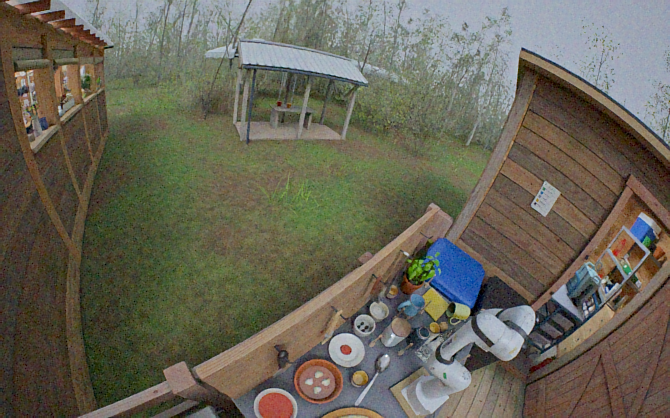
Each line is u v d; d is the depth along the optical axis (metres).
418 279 1.034
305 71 5.210
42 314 0.399
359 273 0.569
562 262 1.020
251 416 0.458
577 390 0.625
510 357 0.356
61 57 0.755
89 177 1.890
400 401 0.586
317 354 0.715
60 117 1.036
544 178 1.043
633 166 0.507
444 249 1.463
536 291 1.196
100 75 2.415
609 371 0.448
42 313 0.402
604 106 0.537
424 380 0.607
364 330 0.826
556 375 0.953
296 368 0.650
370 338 0.817
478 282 1.257
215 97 6.711
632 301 0.558
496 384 1.311
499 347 0.379
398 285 1.094
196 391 0.467
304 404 0.542
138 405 0.301
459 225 1.599
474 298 1.134
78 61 1.128
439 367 0.491
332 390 0.600
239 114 7.030
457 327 0.919
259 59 4.425
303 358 0.689
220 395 0.661
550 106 0.877
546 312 1.409
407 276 1.072
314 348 0.734
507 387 1.266
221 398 0.674
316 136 6.900
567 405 0.612
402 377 0.683
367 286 0.720
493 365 1.496
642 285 0.788
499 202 1.328
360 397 0.595
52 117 0.822
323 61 5.702
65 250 0.928
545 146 0.987
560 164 0.934
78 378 0.446
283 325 0.402
